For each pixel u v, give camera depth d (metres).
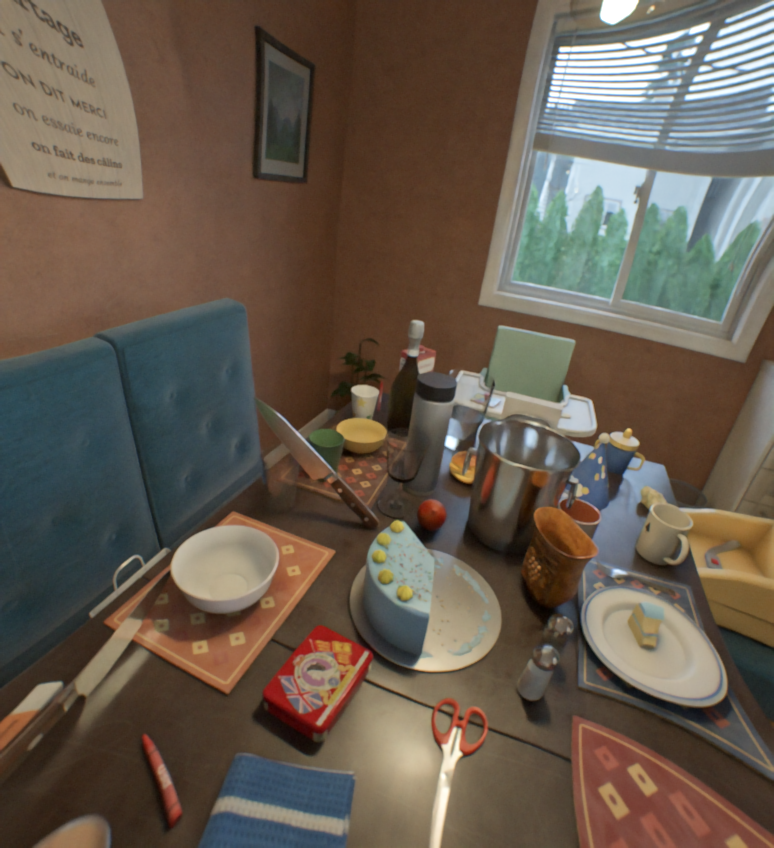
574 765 0.502
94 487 0.858
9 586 0.740
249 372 1.315
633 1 0.483
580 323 2.071
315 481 0.952
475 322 2.253
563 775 0.496
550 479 0.740
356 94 2.026
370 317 2.436
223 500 1.319
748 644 1.035
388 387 2.562
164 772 0.450
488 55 1.793
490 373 1.835
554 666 0.542
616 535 0.920
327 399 2.730
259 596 0.626
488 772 0.489
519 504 0.769
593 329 2.079
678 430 2.112
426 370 1.245
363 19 1.896
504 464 0.746
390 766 0.484
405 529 0.723
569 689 0.595
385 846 0.427
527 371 1.791
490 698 0.574
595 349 2.109
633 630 0.680
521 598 0.740
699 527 1.258
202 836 0.420
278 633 0.626
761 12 1.575
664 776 0.513
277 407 2.195
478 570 0.786
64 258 1.028
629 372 2.094
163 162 1.214
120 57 1.041
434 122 1.968
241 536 0.713
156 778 0.449
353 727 0.520
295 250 1.991
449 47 1.828
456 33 1.801
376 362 2.527
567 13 1.673
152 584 0.661
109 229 1.119
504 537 0.813
